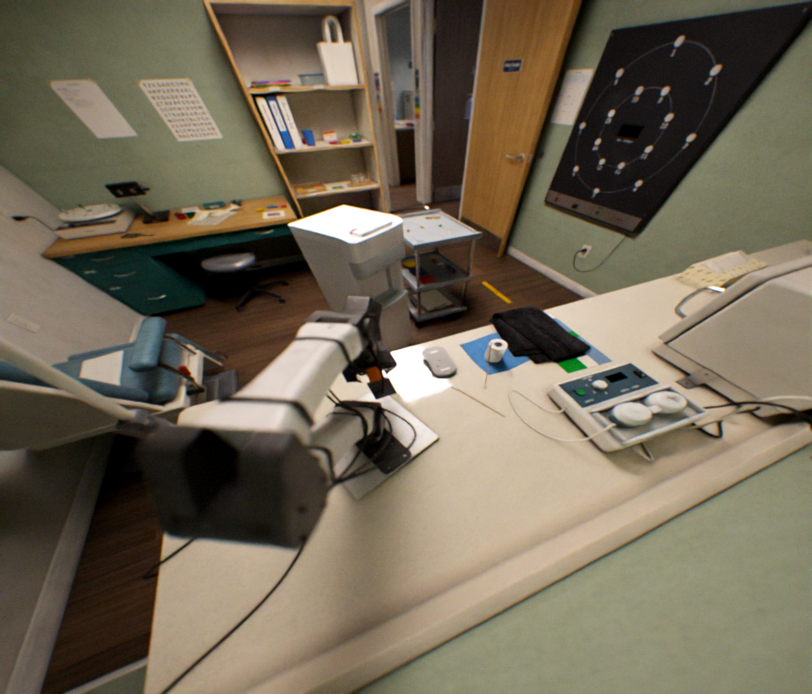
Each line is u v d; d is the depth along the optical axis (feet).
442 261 6.099
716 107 3.780
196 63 5.025
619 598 0.820
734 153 3.920
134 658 2.908
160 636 1.185
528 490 1.559
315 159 6.899
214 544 1.418
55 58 4.491
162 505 0.552
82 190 5.934
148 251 5.760
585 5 4.635
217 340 6.500
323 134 6.345
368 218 3.487
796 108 3.332
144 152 5.769
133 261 5.823
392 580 1.296
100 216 5.661
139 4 4.345
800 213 3.650
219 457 0.600
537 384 2.087
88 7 4.221
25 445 3.039
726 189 4.147
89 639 3.018
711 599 0.677
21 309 4.349
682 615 0.664
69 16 4.230
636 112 4.555
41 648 2.901
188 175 6.336
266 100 5.264
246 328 6.790
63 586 3.279
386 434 1.762
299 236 3.484
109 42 4.537
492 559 1.341
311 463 0.623
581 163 5.698
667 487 1.435
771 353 1.597
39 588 3.117
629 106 4.600
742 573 0.720
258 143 6.284
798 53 3.164
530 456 1.697
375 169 6.884
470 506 1.509
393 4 8.729
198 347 4.893
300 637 1.171
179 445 0.514
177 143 5.826
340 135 6.658
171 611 1.241
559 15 4.562
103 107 5.081
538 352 2.277
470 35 8.510
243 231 6.078
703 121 3.943
